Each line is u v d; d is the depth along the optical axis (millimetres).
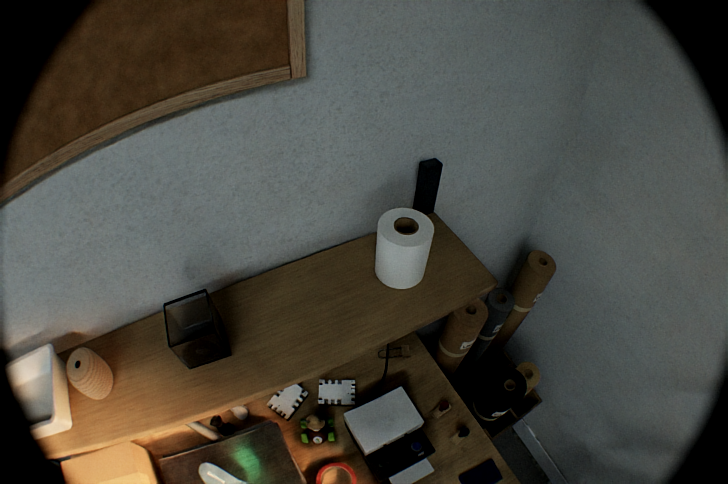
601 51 641
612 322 932
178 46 299
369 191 655
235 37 330
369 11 395
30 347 426
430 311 556
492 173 810
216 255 574
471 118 642
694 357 615
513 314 1187
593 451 1094
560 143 875
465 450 846
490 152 748
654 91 550
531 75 625
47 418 340
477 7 451
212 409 426
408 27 439
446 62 517
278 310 547
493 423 1475
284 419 899
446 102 583
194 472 670
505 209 969
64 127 270
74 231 379
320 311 550
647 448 798
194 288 596
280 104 444
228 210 525
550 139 834
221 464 699
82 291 449
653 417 779
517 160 825
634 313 836
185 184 451
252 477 687
